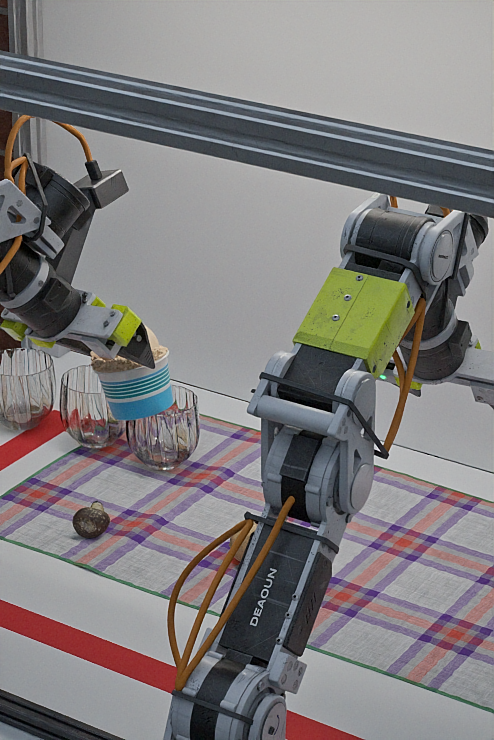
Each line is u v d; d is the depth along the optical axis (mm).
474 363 1675
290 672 1484
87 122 1216
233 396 2340
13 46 2290
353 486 1499
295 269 2222
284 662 1473
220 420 2283
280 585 1498
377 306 1510
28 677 1798
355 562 1992
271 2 2110
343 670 1815
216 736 1452
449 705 1767
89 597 1926
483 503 2109
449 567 1986
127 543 2014
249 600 1503
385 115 2083
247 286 2268
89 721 1737
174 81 2219
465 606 1918
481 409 2153
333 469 1489
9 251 1675
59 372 2398
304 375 1491
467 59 2006
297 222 2197
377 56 2062
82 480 2144
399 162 1103
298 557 1501
